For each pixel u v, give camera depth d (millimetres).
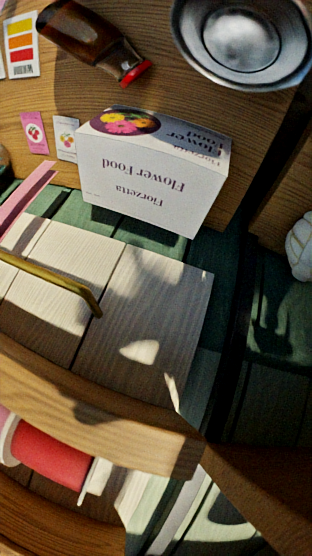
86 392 150
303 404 244
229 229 376
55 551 65
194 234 254
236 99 158
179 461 107
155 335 264
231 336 257
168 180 194
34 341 246
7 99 206
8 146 310
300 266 245
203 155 174
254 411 243
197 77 150
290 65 65
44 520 107
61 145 287
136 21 98
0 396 114
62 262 298
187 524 160
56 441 121
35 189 263
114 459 106
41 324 257
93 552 82
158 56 137
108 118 186
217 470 136
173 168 179
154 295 287
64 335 254
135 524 158
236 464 128
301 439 218
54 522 111
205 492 195
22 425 121
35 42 117
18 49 122
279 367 270
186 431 128
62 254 304
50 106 221
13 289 273
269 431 228
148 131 180
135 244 344
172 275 302
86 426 114
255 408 245
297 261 249
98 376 237
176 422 153
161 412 184
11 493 125
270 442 220
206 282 301
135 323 269
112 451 108
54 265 295
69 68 162
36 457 109
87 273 293
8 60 135
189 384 259
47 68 160
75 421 115
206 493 191
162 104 194
